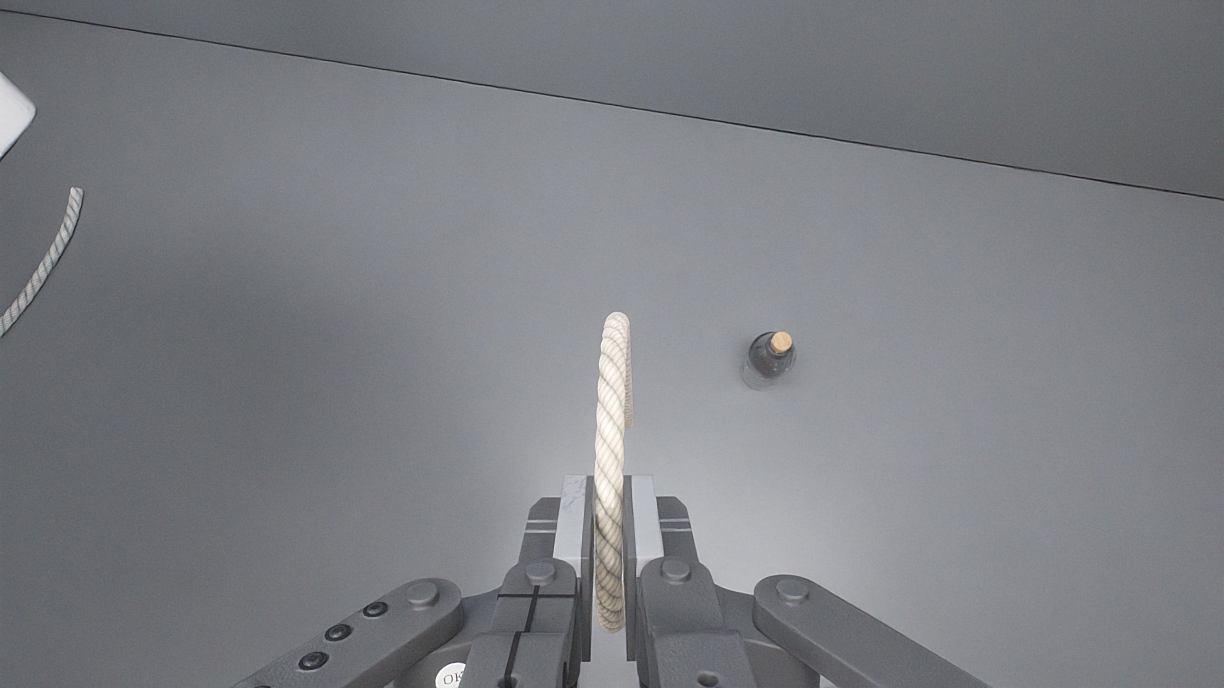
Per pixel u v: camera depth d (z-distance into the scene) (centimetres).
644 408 63.1
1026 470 61.1
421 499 61.0
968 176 69.5
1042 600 58.0
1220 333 64.5
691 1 57.2
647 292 66.4
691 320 65.5
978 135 66.3
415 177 70.3
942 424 62.4
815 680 10.8
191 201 69.8
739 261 67.2
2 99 23.8
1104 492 60.5
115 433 63.0
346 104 72.9
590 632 12.8
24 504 61.3
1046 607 57.8
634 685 56.5
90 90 73.8
